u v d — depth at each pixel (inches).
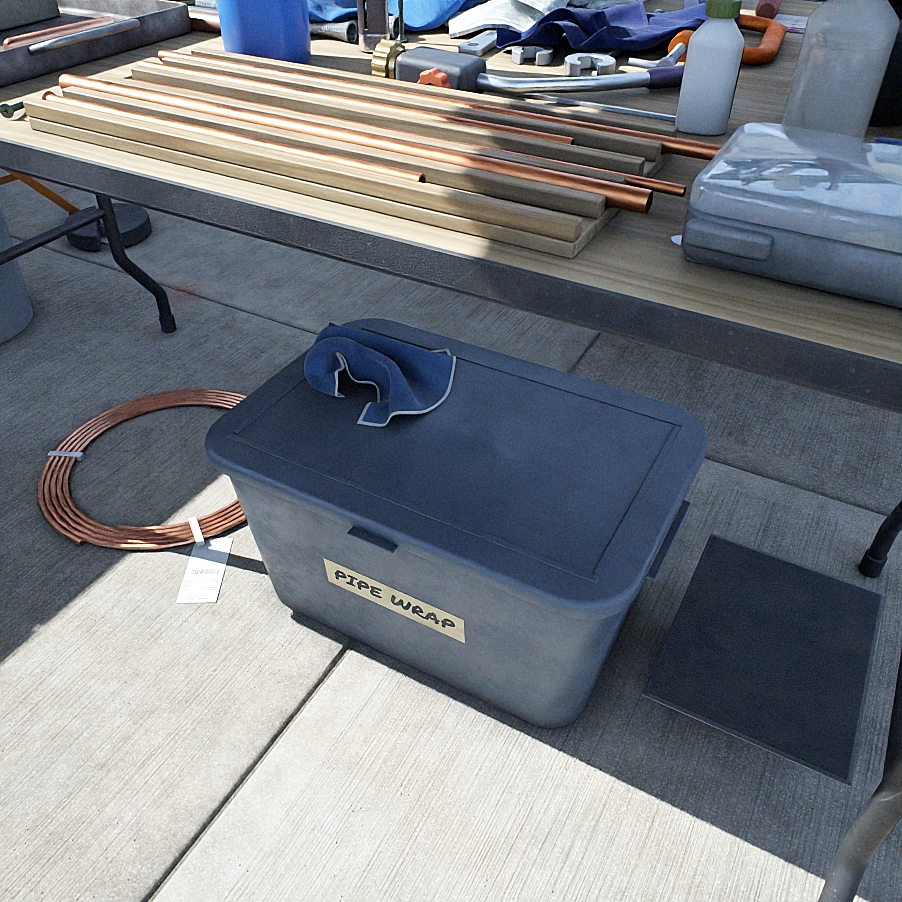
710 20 20.41
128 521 51.52
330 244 17.61
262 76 23.47
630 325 15.08
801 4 35.31
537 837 36.15
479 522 34.89
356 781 38.14
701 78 21.01
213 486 54.14
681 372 65.02
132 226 81.67
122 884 34.51
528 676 37.46
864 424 59.82
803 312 14.51
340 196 18.02
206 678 42.49
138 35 28.53
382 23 27.85
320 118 20.49
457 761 38.95
